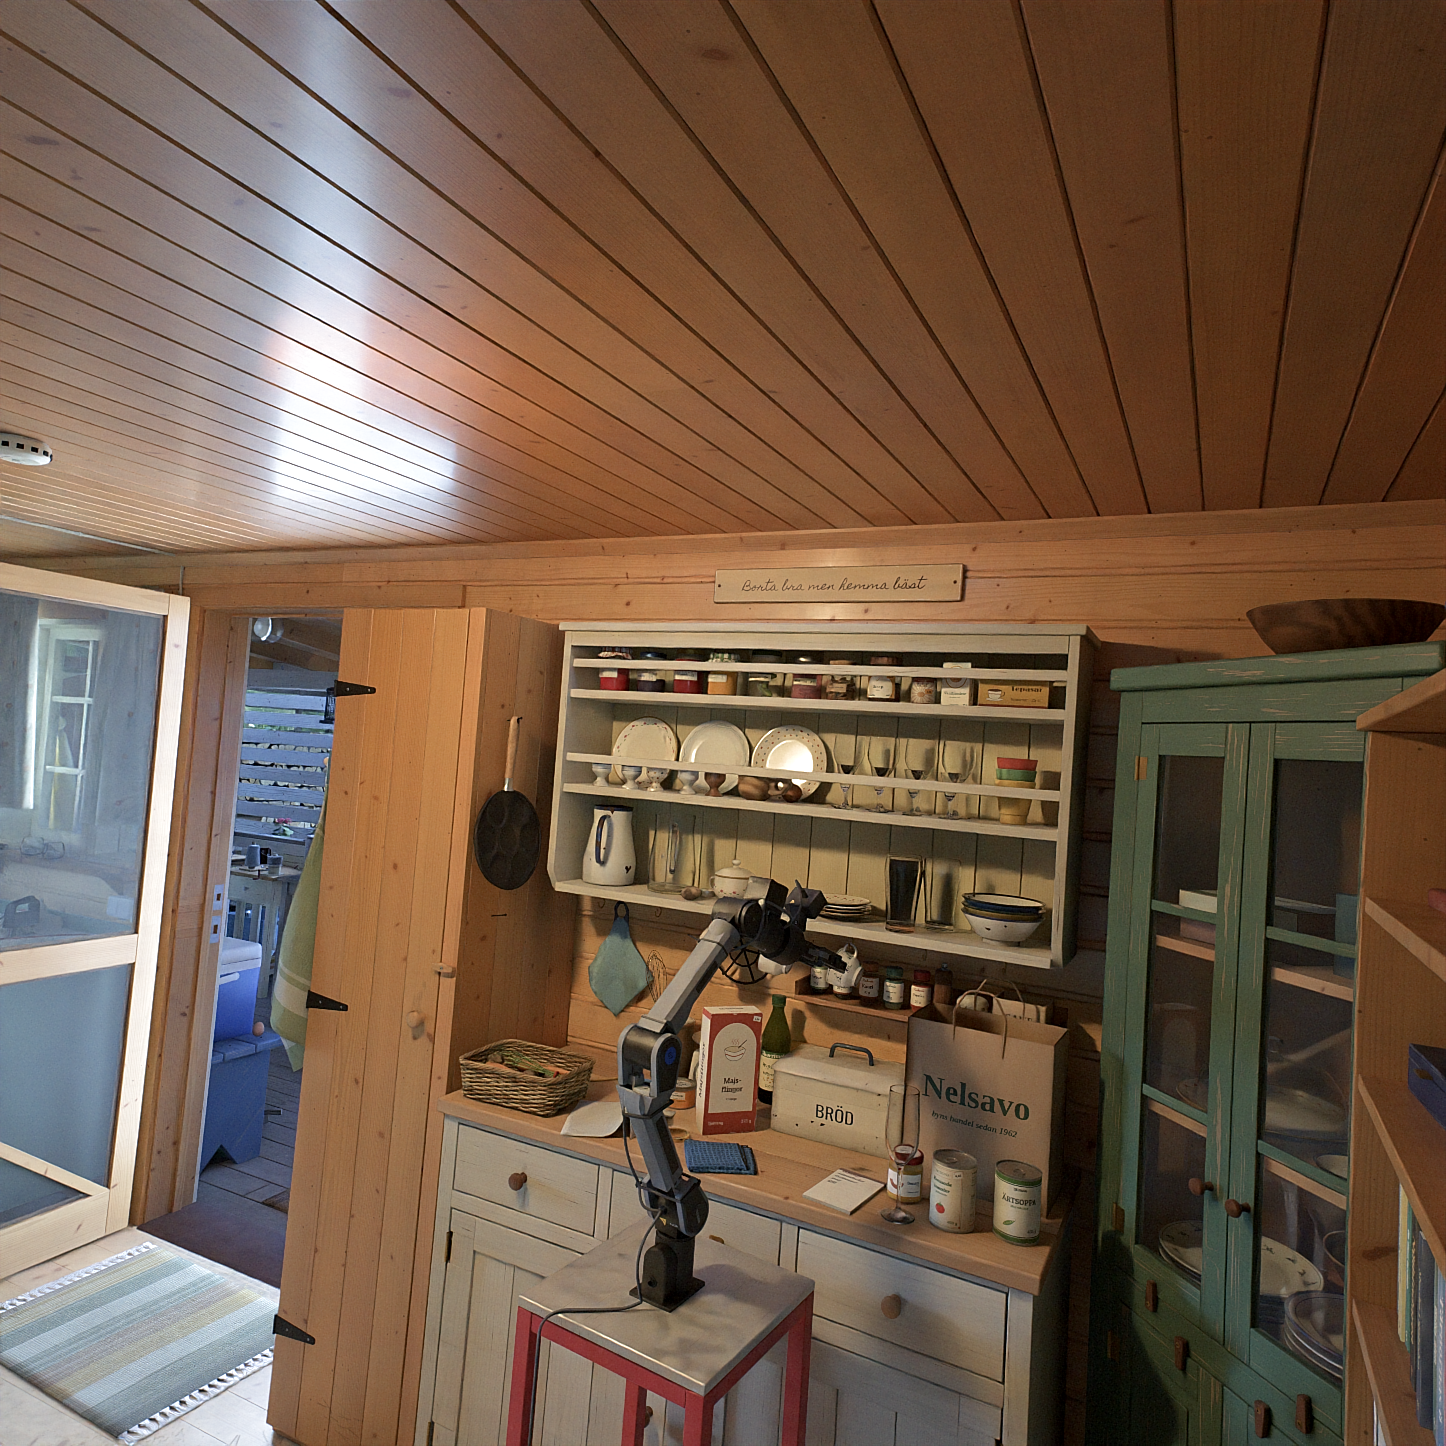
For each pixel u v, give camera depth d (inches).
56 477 93.67
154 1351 103.70
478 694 86.86
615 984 98.70
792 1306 61.94
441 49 31.24
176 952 130.07
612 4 28.81
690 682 91.00
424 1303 85.46
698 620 97.60
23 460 81.37
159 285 49.92
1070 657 73.12
